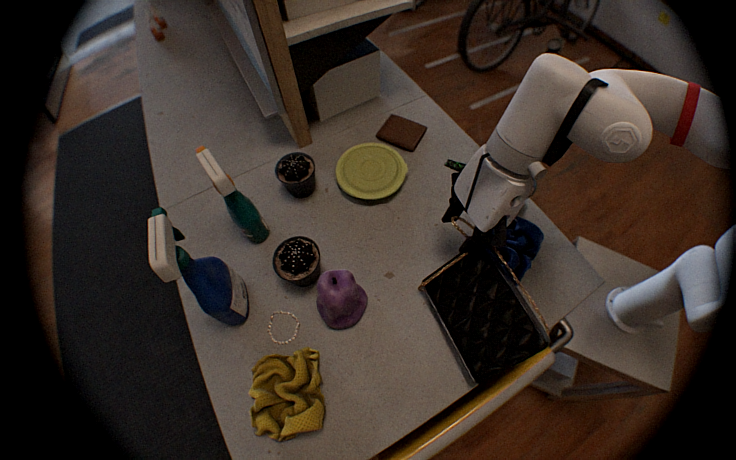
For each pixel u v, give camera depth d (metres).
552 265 0.646
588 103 0.306
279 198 0.740
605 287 0.804
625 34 2.488
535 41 2.633
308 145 0.829
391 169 0.735
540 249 0.666
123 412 1.203
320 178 0.770
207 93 0.949
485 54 2.510
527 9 2.116
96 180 1.884
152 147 0.835
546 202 1.762
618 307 0.747
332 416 0.510
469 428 0.566
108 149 2.026
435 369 0.548
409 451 0.539
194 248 0.674
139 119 2.173
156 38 1.126
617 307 0.751
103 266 1.572
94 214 1.747
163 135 0.858
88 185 1.865
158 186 0.764
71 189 1.851
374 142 0.829
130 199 1.800
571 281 0.627
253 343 0.573
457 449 1.166
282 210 0.723
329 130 0.854
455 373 0.544
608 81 0.337
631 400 1.217
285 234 0.691
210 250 0.672
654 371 0.683
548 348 0.626
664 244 1.609
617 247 1.608
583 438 1.157
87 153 2.015
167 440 1.161
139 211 1.755
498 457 1.144
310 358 0.544
